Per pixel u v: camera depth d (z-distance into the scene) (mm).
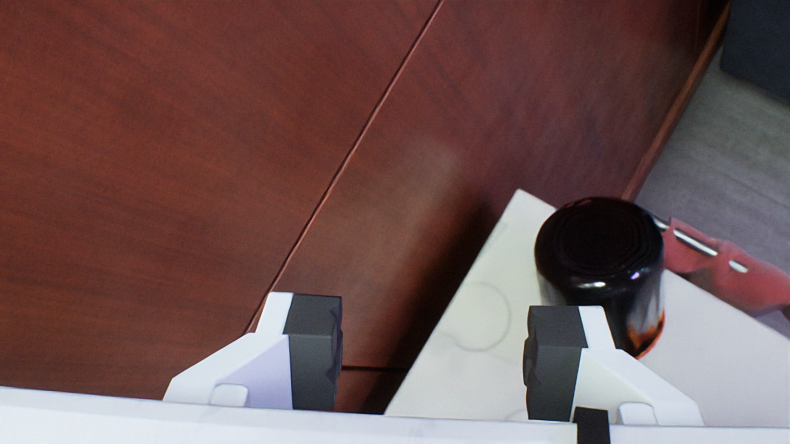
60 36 247
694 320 610
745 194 1380
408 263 627
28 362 311
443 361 667
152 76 293
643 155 1347
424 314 730
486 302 664
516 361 648
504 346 653
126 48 275
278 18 338
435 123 534
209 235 378
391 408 674
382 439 114
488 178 689
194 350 418
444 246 680
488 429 117
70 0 244
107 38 265
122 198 312
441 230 653
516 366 648
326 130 420
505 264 665
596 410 120
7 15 227
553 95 729
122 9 264
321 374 157
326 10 365
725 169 1398
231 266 408
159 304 370
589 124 903
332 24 375
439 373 666
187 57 303
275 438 114
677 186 1420
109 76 274
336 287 533
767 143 1381
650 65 1033
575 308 162
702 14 1184
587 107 857
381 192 517
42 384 325
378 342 662
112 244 321
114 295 338
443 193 614
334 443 113
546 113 738
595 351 148
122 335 357
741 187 1384
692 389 602
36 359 314
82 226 301
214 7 302
